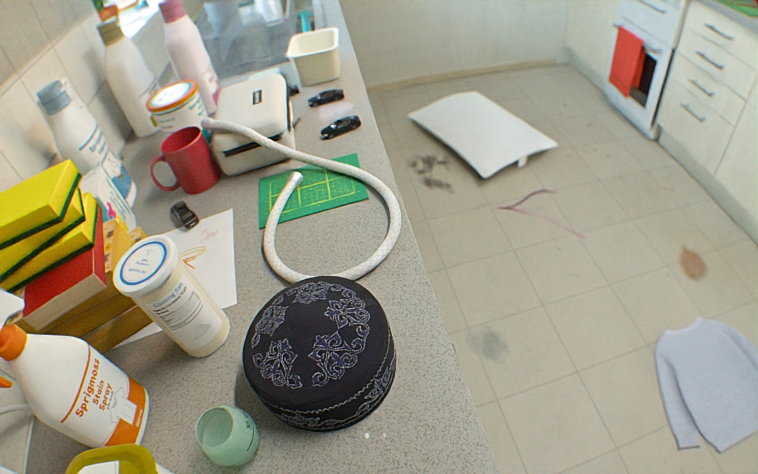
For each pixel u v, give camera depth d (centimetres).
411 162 218.5
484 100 228.2
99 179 52.7
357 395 41.3
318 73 89.2
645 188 207.3
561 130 238.4
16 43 44.5
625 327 156.9
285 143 69.4
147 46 97.2
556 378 144.3
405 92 267.3
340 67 97.1
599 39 243.3
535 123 242.7
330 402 40.0
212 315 46.5
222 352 48.5
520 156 205.7
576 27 262.2
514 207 196.9
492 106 222.8
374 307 46.3
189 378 46.0
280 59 104.0
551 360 148.6
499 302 164.0
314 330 41.5
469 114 215.1
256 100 70.3
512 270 173.7
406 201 199.5
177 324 42.1
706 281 170.5
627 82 217.2
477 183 207.5
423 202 199.0
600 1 227.8
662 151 228.6
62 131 49.5
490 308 162.3
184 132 65.2
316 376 40.2
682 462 124.4
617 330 156.1
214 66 97.6
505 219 191.9
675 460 125.0
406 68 264.5
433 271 173.3
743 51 149.3
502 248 181.1
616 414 135.7
